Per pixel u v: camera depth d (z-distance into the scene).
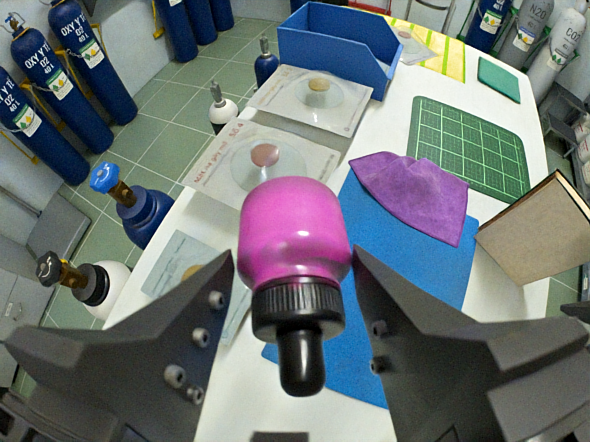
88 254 1.367
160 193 0.542
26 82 0.998
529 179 0.433
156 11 1.681
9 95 0.818
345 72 0.499
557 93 1.327
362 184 0.437
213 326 0.086
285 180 0.115
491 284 0.358
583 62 1.072
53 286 1.258
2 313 0.878
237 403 0.311
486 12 1.199
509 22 1.194
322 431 0.291
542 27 1.017
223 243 0.410
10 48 0.735
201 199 0.444
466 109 0.518
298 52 0.500
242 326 0.357
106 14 1.301
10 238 1.265
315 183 0.117
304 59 0.511
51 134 1.205
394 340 0.067
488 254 0.379
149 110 1.845
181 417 0.061
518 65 1.371
